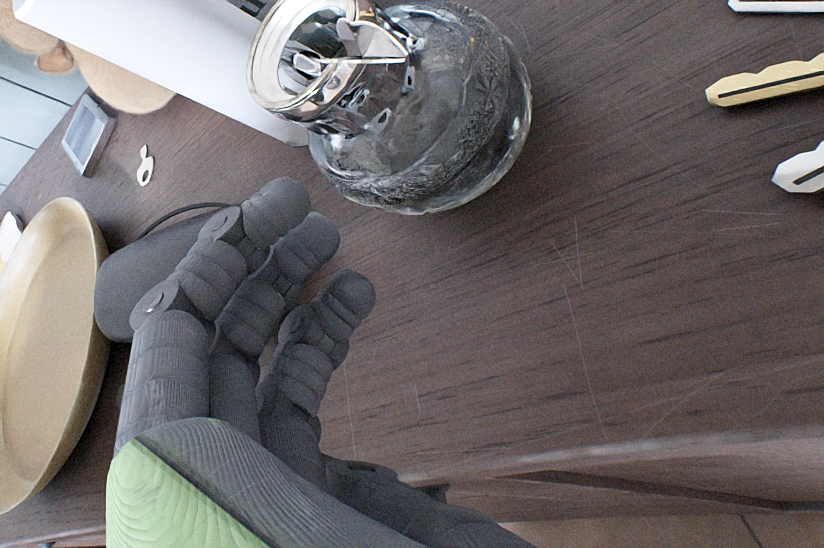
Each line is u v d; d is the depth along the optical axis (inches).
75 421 13.67
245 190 12.55
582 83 7.32
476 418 7.06
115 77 15.71
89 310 16.48
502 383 6.94
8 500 15.67
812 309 5.18
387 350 8.37
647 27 6.93
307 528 2.23
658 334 5.91
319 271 9.98
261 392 5.76
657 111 6.55
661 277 6.04
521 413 6.67
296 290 6.05
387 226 9.09
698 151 6.14
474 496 16.01
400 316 8.38
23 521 16.16
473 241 7.82
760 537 25.93
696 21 6.55
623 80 6.94
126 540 2.74
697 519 27.44
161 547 2.51
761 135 5.80
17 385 19.13
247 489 2.54
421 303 8.17
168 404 3.89
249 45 9.56
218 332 5.55
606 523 29.83
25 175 27.72
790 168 5.37
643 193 6.40
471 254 7.79
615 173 6.68
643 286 6.13
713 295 5.68
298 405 5.56
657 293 6.02
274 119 10.47
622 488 15.60
